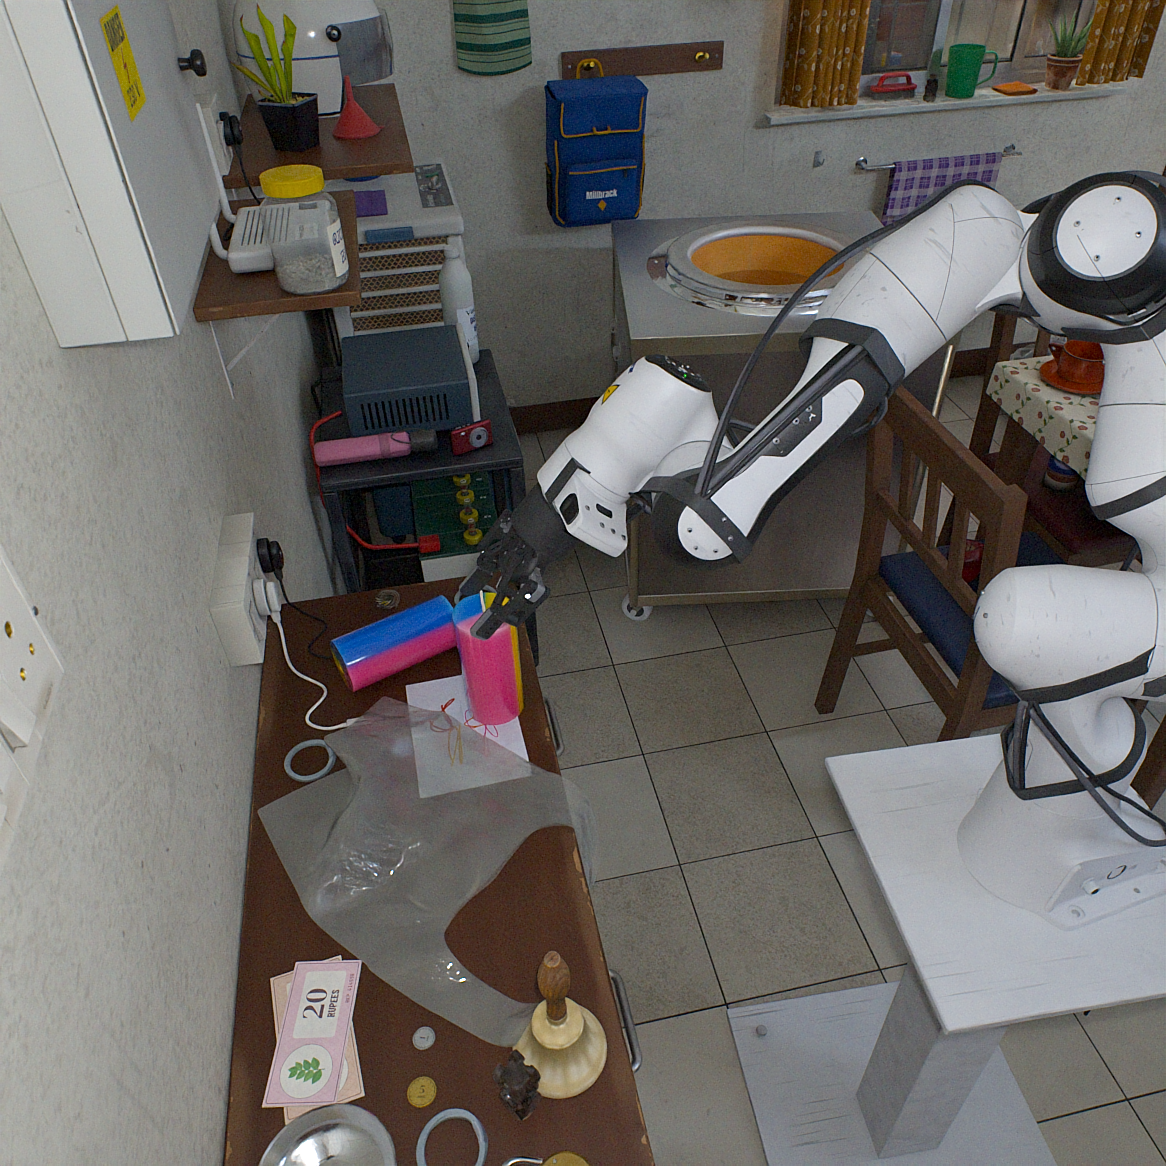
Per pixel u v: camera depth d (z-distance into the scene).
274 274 1.195
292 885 0.942
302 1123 0.747
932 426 1.512
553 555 0.952
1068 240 0.717
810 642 2.406
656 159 2.754
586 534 0.881
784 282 2.387
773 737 2.165
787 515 2.213
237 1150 0.756
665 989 1.711
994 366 2.134
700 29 2.559
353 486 1.856
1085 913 0.965
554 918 0.907
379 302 2.279
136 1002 0.635
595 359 3.125
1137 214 0.697
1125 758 0.849
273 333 1.747
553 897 0.924
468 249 2.806
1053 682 0.803
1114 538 1.994
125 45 0.663
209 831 0.861
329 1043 0.818
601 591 2.585
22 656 0.471
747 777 2.078
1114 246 0.702
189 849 0.797
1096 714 0.827
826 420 0.814
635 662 2.367
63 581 0.623
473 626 0.989
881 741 2.147
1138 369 0.762
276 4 1.616
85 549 0.670
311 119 1.551
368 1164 0.738
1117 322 0.741
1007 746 0.967
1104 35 2.665
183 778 0.810
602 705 2.257
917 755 1.142
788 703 2.245
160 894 0.712
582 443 0.906
